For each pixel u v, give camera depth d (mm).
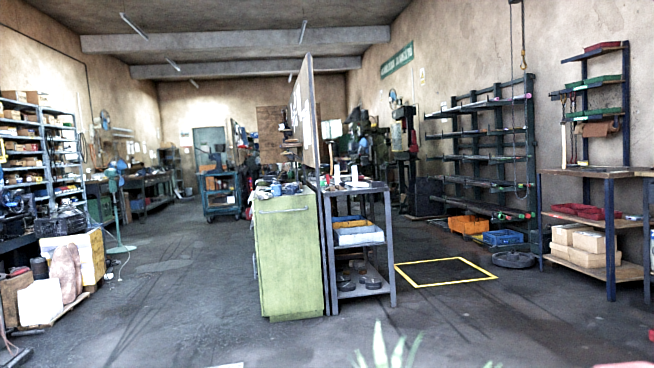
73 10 6526
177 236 6350
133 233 6916
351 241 2919
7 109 5421
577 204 3450
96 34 7786
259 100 13360
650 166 2971
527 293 3071
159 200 9947
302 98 3262
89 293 3764
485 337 2445
